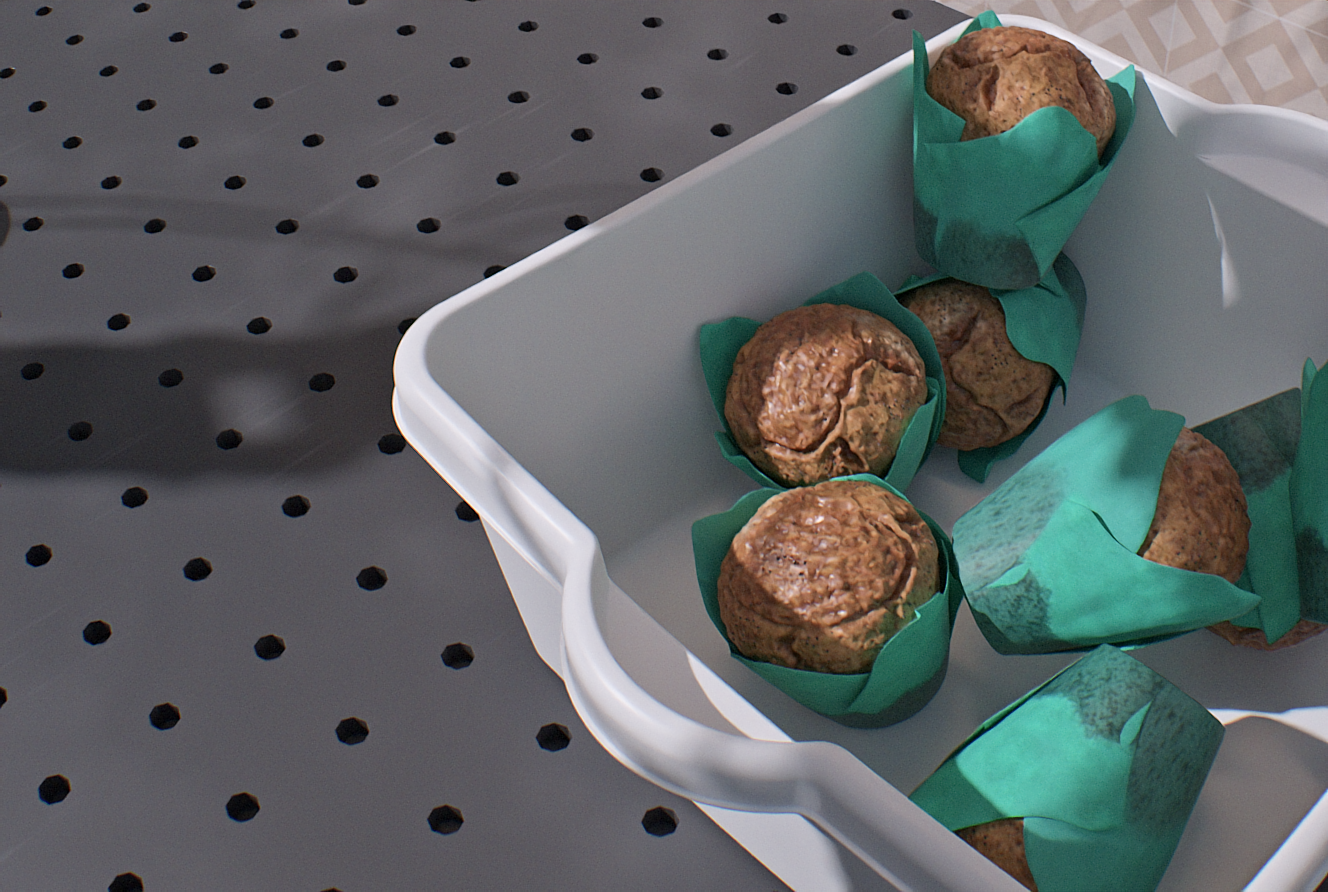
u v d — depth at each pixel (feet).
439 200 2.414
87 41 2.816
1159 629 1.395
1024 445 1.945
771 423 1.647
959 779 1.288
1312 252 1.717
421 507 1.850
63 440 1.898
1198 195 1.828
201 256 2.269
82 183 2.418
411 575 1.750
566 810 1.462
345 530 1.807
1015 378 1.804
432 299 2.206
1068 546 1.401
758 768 1.036
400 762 1.503
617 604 1.242
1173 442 1.394
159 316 2.140
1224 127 1.793
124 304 2.158
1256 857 1.367
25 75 2.705
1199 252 1.849
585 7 2.940
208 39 2.828
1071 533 1.402
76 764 1.443
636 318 1.666
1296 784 1.446
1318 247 1.709
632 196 2.432
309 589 1.716
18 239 2.276
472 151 2.531
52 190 2.396
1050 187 1.727
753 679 1.620
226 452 1.910
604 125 2.602
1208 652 1.627
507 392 1.560
